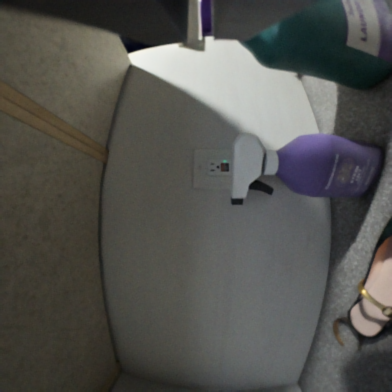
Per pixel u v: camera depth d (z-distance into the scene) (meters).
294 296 0.214
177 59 0.309
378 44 0.057
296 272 0.220
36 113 0.116
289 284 0.219
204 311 0.232
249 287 0.229
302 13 0.066
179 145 0.274
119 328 0.244
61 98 0.147
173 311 0.239
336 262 0.191
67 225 0.184
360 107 0.129
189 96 0.286
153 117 0.289
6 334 0.062
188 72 0.297
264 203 0.244
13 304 0.080
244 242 0.241
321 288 0.207
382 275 0.094
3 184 0.089
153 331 0.237
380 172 0.116
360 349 0.091
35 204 0.130
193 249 0.249
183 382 0.209
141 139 0.286
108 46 0.210
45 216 0.145
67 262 0.174
